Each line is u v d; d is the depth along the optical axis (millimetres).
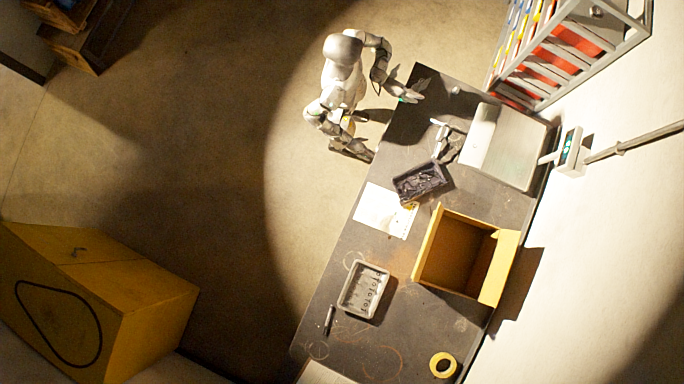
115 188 2756
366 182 1872
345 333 1790
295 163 2774
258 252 2703
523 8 2133
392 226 1847
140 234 2716
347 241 1840
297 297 2668
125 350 1684
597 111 1525
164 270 2558
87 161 2781
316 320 1798
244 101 2827
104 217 2730
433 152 1888
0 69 2894
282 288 2675
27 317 1552
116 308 1569
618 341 866
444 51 2871
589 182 1402
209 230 2721
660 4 1160
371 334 1789
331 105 1687
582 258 1246
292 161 2776
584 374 938
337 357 1776
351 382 1757
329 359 1775
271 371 2604
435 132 1899
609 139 1350
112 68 2870
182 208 2739
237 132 2801
